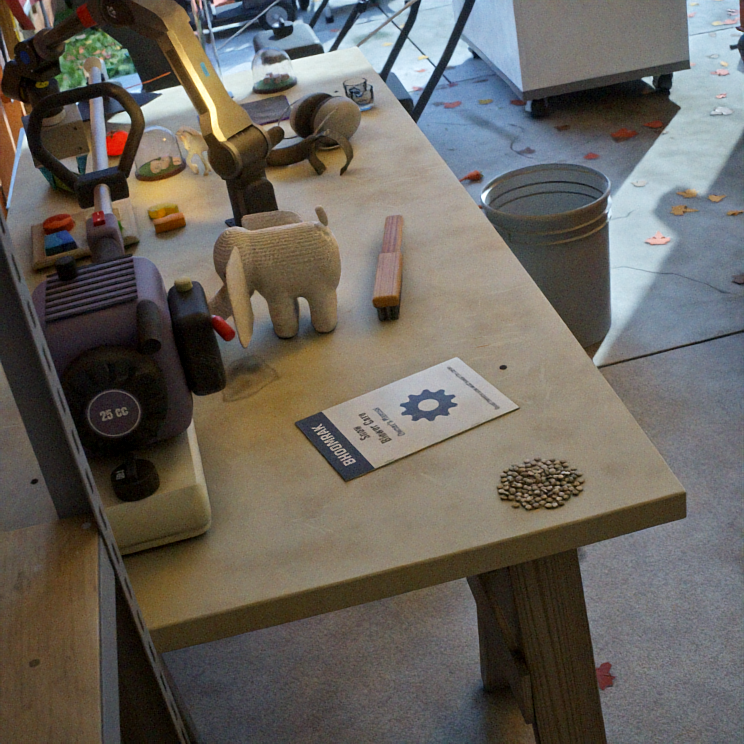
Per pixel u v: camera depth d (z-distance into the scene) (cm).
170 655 214.5
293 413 138.7
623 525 115.5
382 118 220.2
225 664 210.3
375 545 116.0
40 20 569.2
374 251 172.0
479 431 129.5
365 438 131.6
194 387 122.8
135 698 107.9
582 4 389.0
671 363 269.0
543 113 413.8
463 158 393.7
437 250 168.9
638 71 404.2
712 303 288.5
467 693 195.2
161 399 116.0
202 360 121.3
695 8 502.9
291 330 153.2
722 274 299.9
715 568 210.0
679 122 391.7
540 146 392.2
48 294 121.2
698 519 222.1
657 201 342.4
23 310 83.2
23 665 81.8
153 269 125.1
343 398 139.7
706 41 461.6
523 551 114.6
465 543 114.0
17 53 195.5
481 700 193.3
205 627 111.9
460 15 285.0
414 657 204.4
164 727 110.3
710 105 401.0
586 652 147.2
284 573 114.6
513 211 288.3
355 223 181.5
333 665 205.9
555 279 269.1
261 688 203.9
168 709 104.5
